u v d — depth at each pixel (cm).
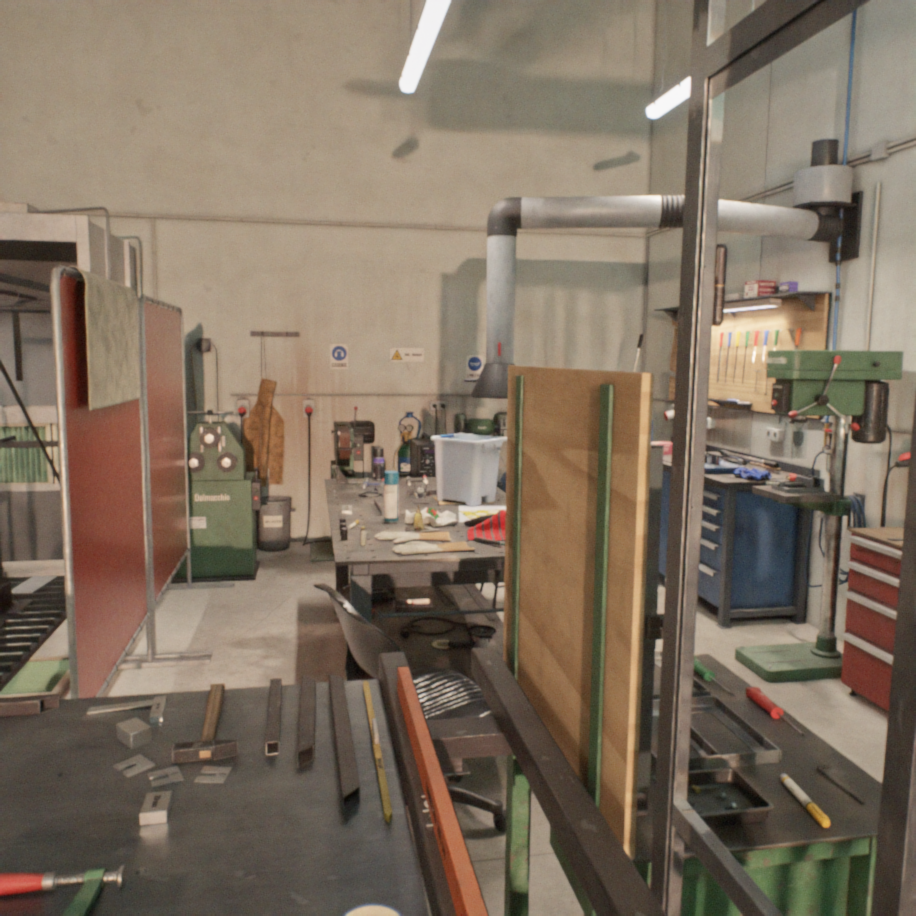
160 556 443.3
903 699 62.2
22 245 588.3
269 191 650.6
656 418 699.4
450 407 699.4
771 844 122.2
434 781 117.3
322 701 166.9
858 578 372.8
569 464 140.0
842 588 457.4
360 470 691.6
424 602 452.5
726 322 572.5
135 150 628.7
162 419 454.2
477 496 407.8
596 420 126.6
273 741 144.4
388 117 660.7
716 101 94.7
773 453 523.8
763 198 531.8
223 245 649.1
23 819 123.8
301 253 661.0
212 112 635.6
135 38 619.2
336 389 679.5
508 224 407.7
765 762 146.3
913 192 400.4
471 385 700.5
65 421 269.0
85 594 294.9
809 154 482.7
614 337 719.1
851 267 446.6
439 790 114.9
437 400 696.6
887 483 409.3
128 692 380.7
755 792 131.8
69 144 619.7
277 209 653.4
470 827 274.7
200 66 630.0
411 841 119.2
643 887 102.2
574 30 679.9
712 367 593.1
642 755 118.9
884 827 64.3
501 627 417.1
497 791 297.6
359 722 157.6
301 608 508.7
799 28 74.8
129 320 355.6
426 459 611.4
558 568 146.9
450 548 313.6
